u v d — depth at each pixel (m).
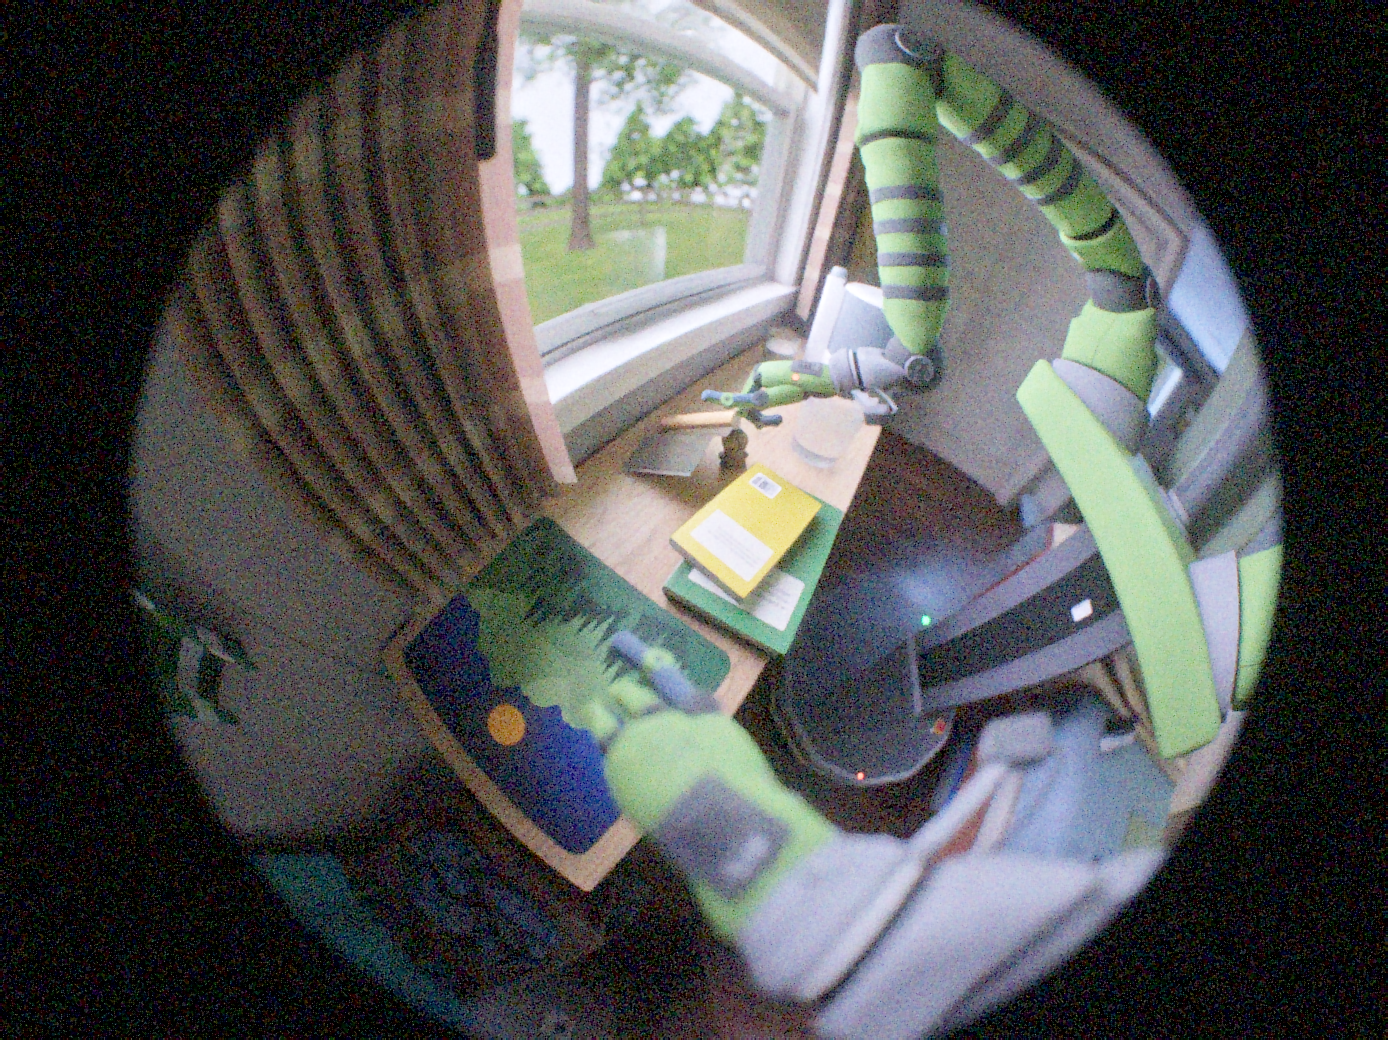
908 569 1.290
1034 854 0.203
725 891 0.056
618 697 0.159
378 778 0.302
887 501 1.521
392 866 0.191
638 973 0.305
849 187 0.512
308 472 0.111
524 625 0.343
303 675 0.169
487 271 0.159
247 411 0.059
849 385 0.339
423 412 0.178
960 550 1.384
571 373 0.403
